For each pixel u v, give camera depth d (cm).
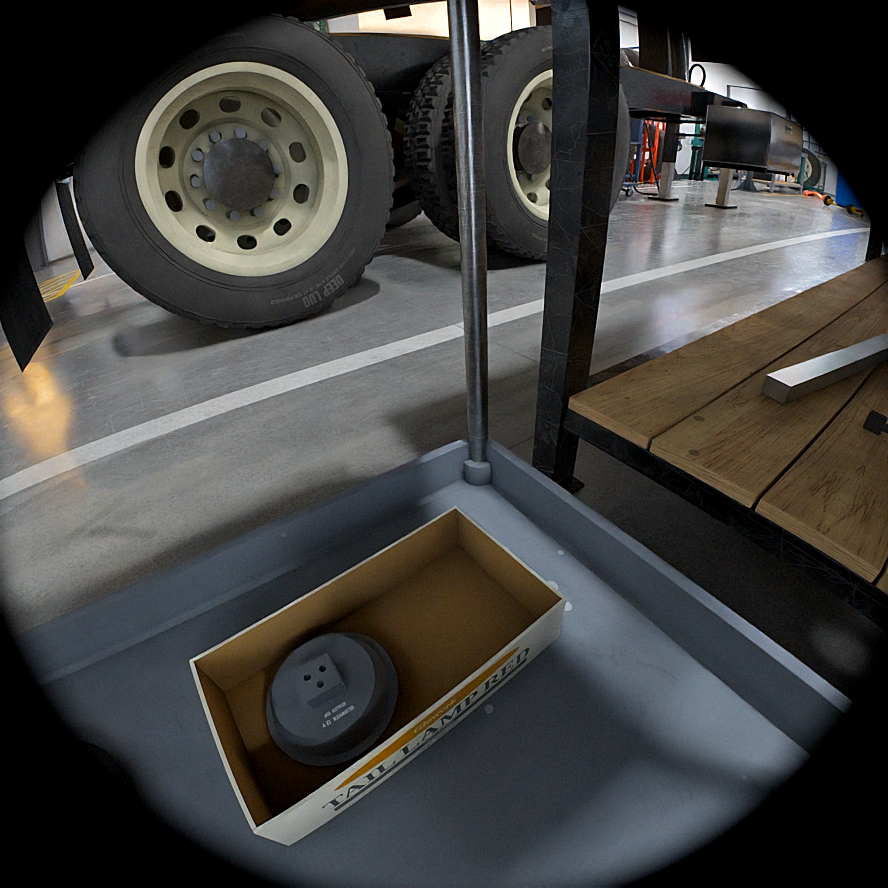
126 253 108.4
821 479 40.8
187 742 29.1
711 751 26.7
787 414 51.1
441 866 22.6
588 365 57.5
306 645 32.1
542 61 146.9
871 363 60.1
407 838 24.1
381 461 80.8
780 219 347.3
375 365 117.1
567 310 51.0
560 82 38.3
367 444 85.8
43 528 69.8
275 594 40.7
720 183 391.7
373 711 28.5
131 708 31.1
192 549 64.8
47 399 118.0
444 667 33.7
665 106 288.8
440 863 22.8
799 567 38.0
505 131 155.2
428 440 85.6
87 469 84.8
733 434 48.3
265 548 40.7
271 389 109.2
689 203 428.2
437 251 242.7
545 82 159.4
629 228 284.8
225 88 108.8
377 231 148.8
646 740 28.0
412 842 23.9
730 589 52.9
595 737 28.6
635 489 70.1
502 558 37.2
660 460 48.7
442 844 23.7
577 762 27.4
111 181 96.8
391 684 31.1
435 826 24.7
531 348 120.0
